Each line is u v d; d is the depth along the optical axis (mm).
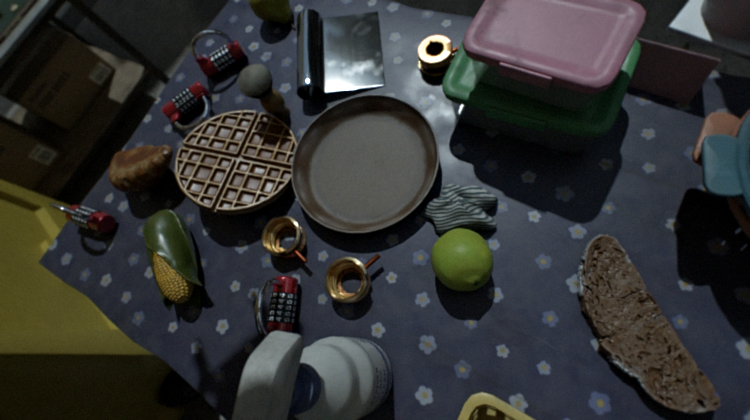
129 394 1030
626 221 446
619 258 422
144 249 605
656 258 425
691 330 395
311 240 538
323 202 547
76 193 1760
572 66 382
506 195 491
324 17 683
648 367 381
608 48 379
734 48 475
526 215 476
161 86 1868
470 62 488
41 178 1635
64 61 1592
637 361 385
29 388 774
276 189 548
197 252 578
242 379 247
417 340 458
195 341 529
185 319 545
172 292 511
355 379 340
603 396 394
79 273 621
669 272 418
